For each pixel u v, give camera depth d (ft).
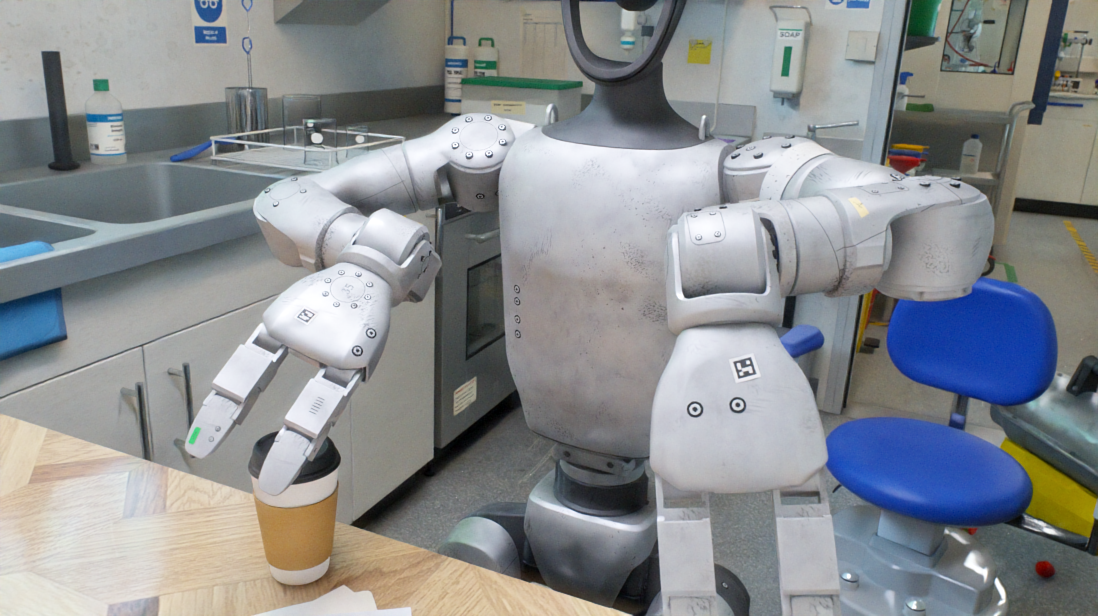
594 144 2.436
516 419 9.202
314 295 2.060
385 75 9.536
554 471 3.020
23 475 2.601
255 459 2.044
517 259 2.560
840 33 8.681
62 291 4.004
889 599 5.677
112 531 2.338
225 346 5.034
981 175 15.823
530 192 2.502
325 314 2.031
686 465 1.400
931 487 5.289
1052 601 6.524
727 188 2.339
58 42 5.975
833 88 8.837
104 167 5.998
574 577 2.787
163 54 6.791
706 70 9.332
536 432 2.751
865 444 5.815
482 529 2.994
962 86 16.230
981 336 5.862
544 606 2.103
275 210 2.529
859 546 5.966
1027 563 6.991
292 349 2.005
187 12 6.939
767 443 1.382
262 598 2.092
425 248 2.244
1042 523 5.399
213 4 7.163
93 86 6.023
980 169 16.278
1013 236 18.988
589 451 2.658
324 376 2.001
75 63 6.117
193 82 7.108
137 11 6.513
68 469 2.644
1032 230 19.685
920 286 1.728
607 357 2.503
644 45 9.258
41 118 5.894
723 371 1.432
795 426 1.384
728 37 9.149
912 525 5.749
